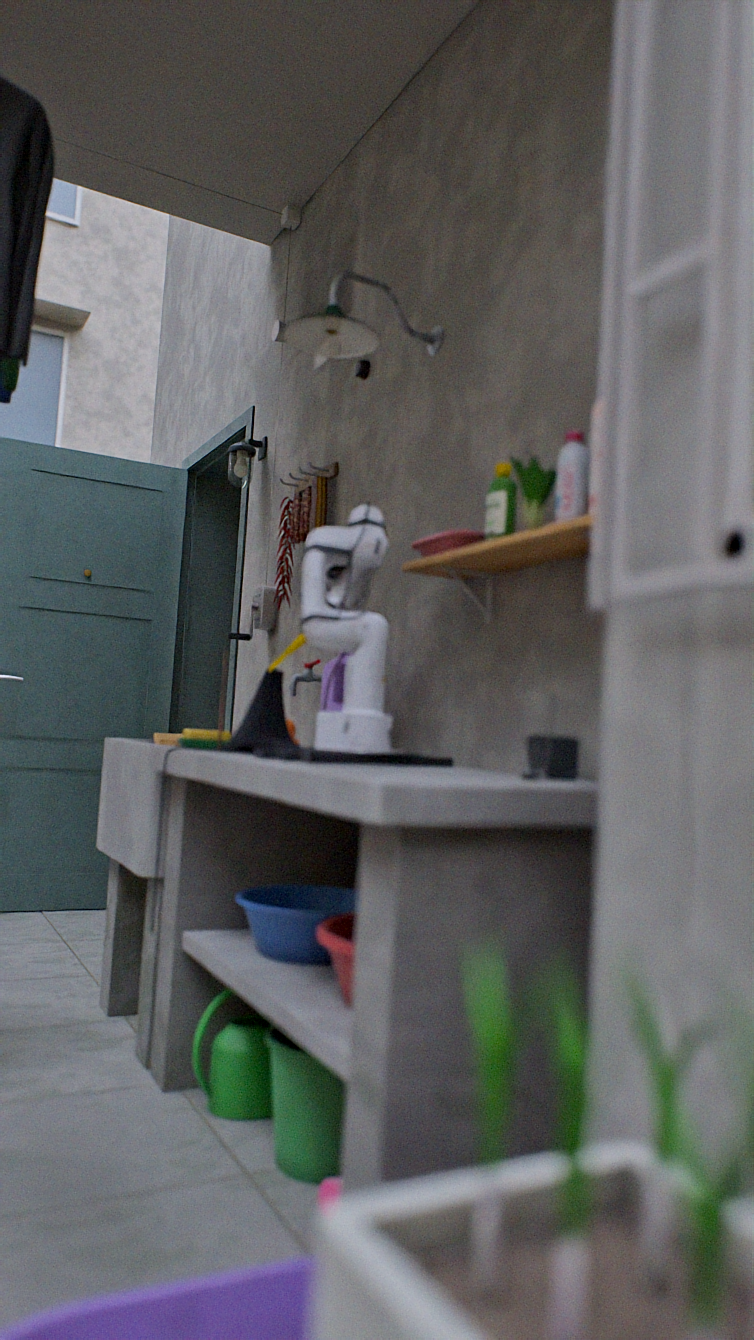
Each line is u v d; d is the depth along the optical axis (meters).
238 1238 1.595
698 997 0.842
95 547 4.264
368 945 1.378
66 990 2.962
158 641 4.373
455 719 2.239
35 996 2.880
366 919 1.390
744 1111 0.789
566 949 1.461
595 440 1.690
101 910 4.207
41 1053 2.402
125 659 4.304
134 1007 2.758
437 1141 1.342
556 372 2.007
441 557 2.029
